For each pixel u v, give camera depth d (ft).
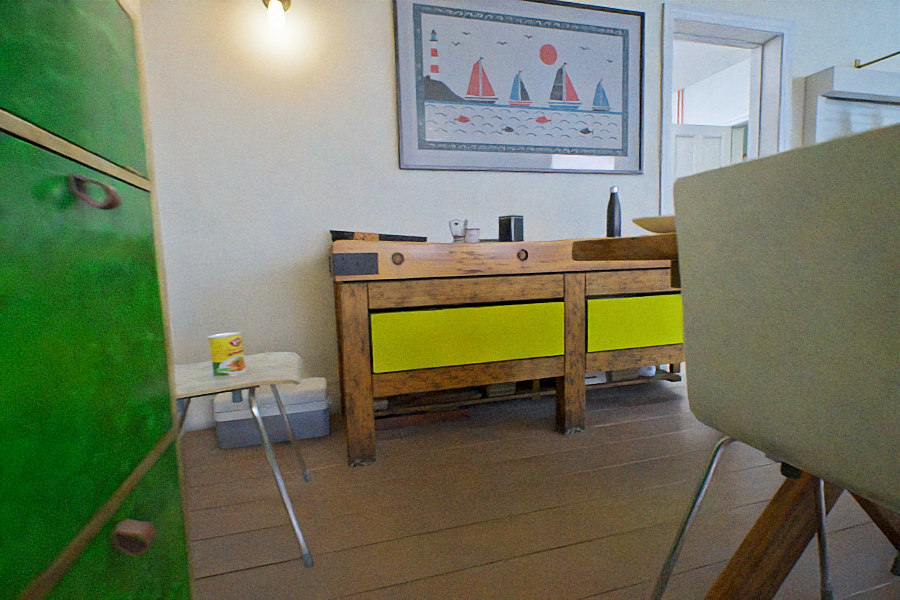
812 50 9.284
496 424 6.544
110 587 1.667
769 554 2.907
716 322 2.154
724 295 2.074
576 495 4.544
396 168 7.200
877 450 1.570
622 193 8.373
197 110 6.369
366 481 4.973
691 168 15.397
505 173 7.710
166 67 6.219
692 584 3.280
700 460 5.216
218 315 6.689
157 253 2.385
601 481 4.808
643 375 7.774
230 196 6.585
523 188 7.825
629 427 6.269
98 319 1.703
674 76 16.198
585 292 5.954
